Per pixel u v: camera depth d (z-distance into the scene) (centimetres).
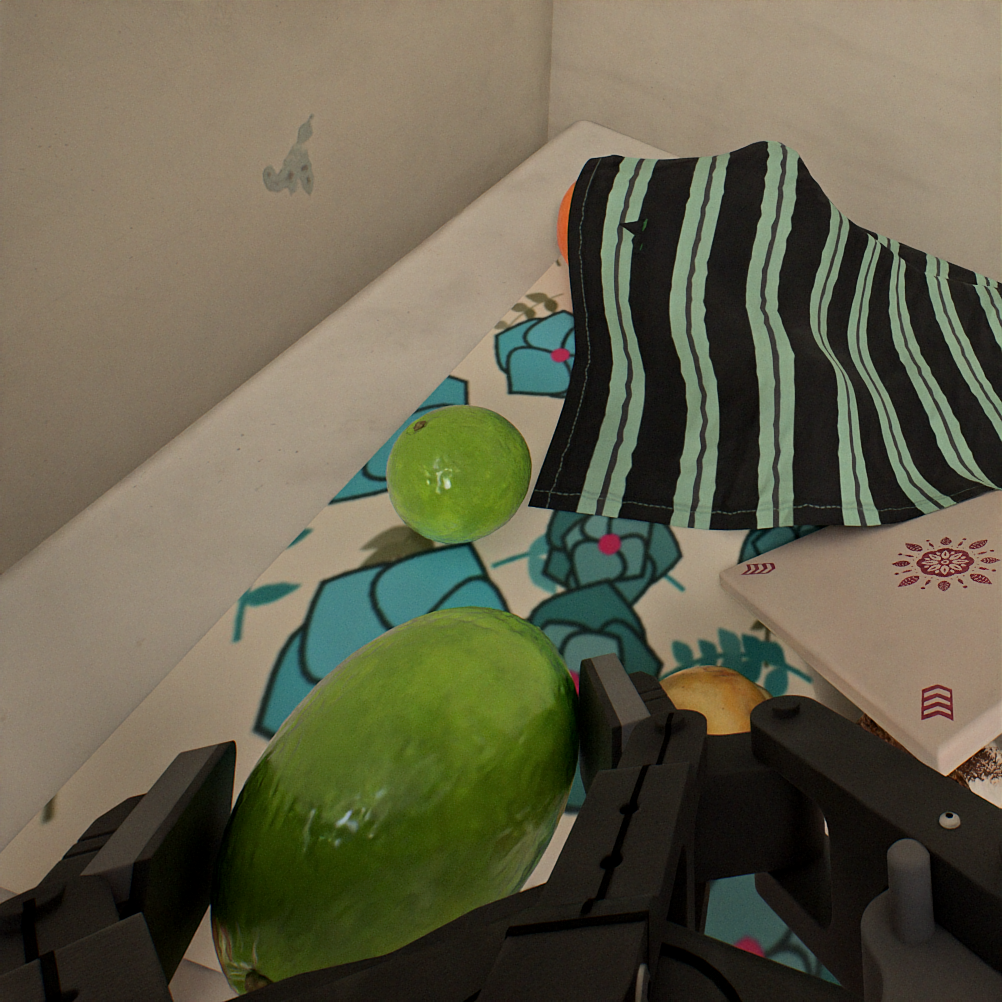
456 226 43.7
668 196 40.6
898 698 21.3
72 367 31.8
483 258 42.4
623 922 5.9
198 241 35.7
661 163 42.8
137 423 36.2
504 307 40.1
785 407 34.7
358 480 30.3
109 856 8.5
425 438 26.9
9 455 30.5
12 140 26.3
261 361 43.2
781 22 57.6
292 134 39.0
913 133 60.8
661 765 8.9
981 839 7.8
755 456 34.7
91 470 34.7
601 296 38.9
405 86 46.6
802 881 10.0
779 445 34.3
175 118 32.1
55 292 29.9
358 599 26.9
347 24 39.9
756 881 10.5
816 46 58.2
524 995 5.3
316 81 39.2
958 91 57.7
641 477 34.4
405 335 36.7
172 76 31.3
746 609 29.3
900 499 35.6
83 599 24.5
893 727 20.6
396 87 45.8
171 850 9.0
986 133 59.3
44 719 22.0
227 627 25.1
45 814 20.5
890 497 35.4
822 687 29.7
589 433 35.3
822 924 9.2
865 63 58.1
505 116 60.6
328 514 28.9
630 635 28.9
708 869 10.0
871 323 46.9
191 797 9.7
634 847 7.3
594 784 8.5
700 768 9.9
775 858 10.2
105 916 7.3
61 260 29.6
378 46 42.8
